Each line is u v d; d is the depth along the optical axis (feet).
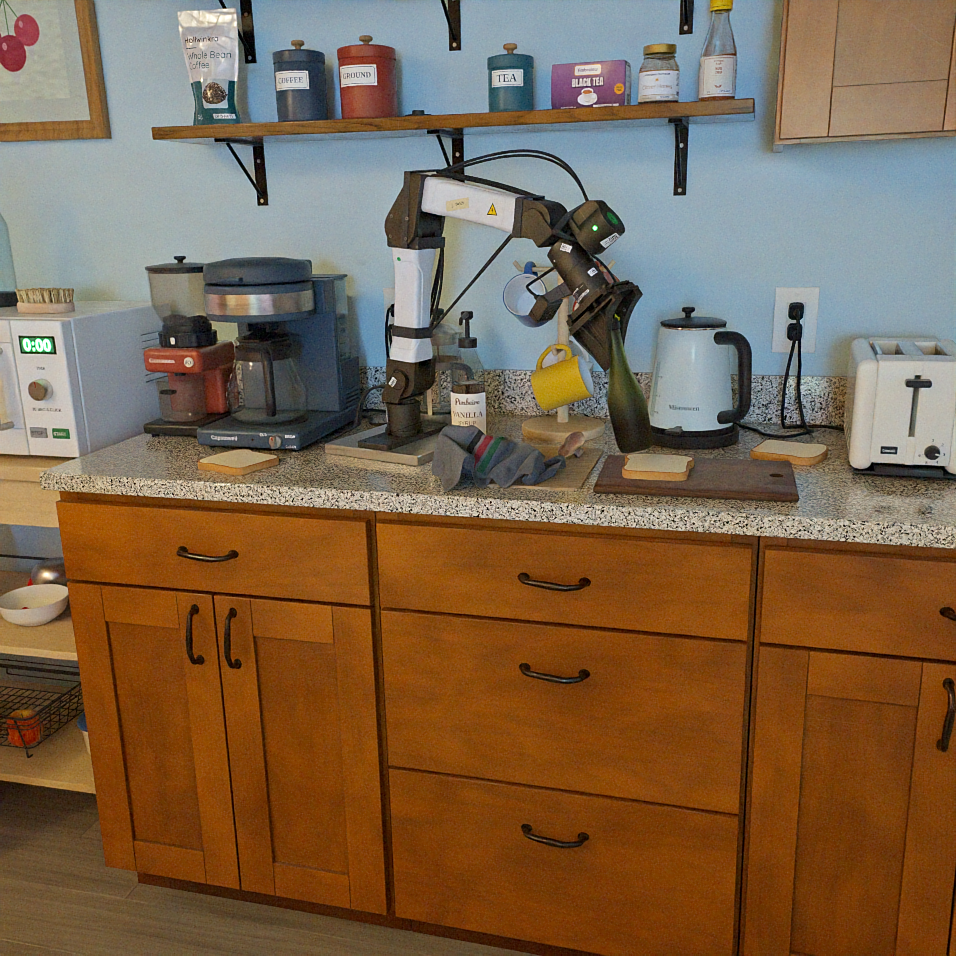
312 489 5.133
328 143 6.706
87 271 7.472
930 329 6.007
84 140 7.190
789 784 4.925
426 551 5.128
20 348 6.180
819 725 4.829
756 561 4.743
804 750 4.884
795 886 5.094
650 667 4.960
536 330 6.660
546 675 5.018
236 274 5.638
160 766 6.035
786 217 6.055
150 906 6.515
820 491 4.874
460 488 5.067
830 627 4.658
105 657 5.891
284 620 5.481
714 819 5.089
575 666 5.072
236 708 5.731
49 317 6.212
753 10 5.811
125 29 6.882
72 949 6.169
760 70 5.883
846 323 6.124
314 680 5.565
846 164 5.892
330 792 5.742
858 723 4.773
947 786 4.711
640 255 6.346
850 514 4.513
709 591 4.771
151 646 5.811
